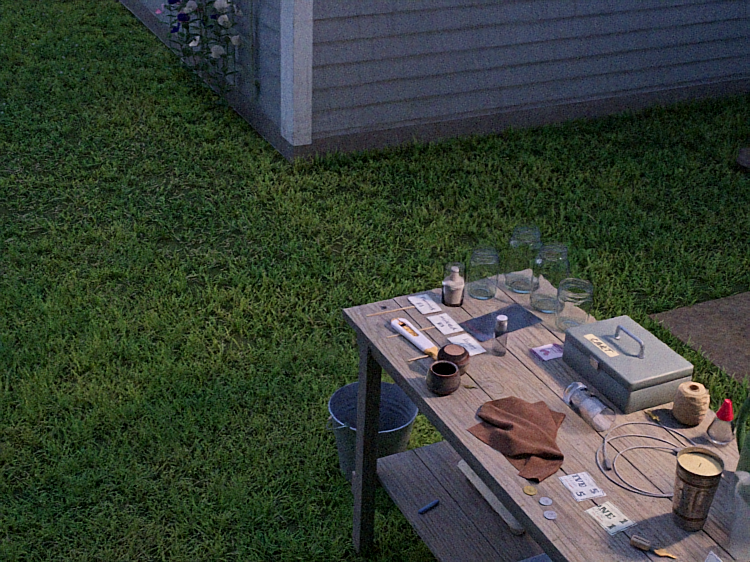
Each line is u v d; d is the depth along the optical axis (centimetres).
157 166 550.7
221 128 596.4
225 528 320.1
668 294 448.3
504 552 276.8
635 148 598.7
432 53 567.6
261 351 398.9
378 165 555.8
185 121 607.7
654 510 217.9
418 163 565.6
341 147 566.9
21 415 363.2
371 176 547.6
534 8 582.7
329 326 421.7
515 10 577.9
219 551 311.5
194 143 580.4
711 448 236.6
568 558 204.9
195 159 557.7
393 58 558.6
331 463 345.3
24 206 504.1
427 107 580.0
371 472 300.1
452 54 573.0
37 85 647.8
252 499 331.1
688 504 209.8
